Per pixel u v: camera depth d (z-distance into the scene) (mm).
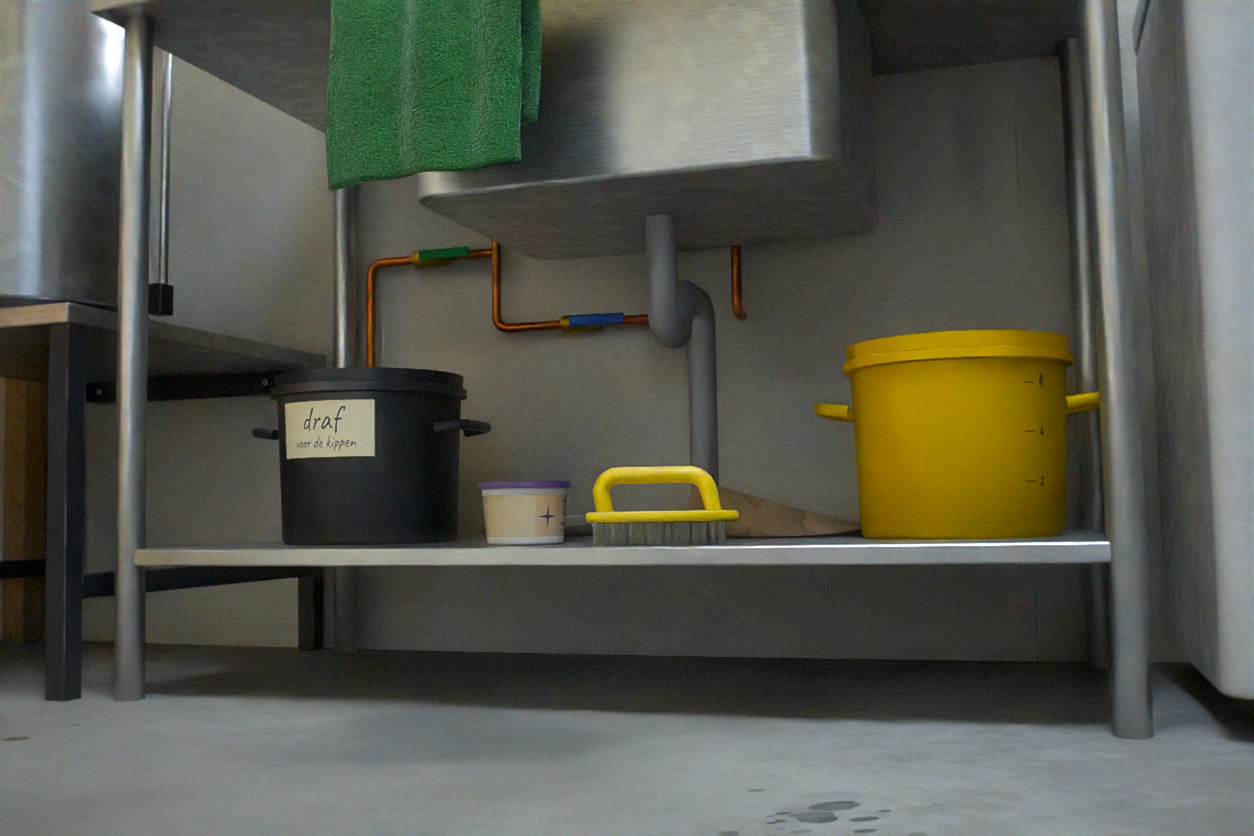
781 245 1828
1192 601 1271
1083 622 1665
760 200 1467
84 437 2197
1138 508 1131
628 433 1882
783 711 1320
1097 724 1195
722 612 1819
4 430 2178
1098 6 1165
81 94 1680
